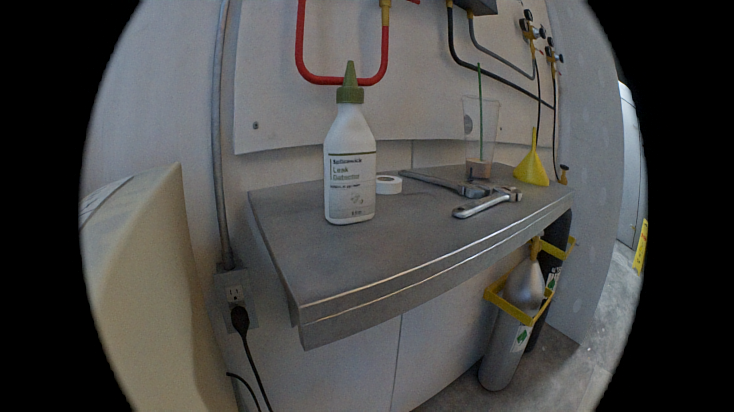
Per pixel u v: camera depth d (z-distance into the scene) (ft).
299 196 1.394
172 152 1.181
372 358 2.423
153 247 0.522
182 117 1.167
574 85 3.185
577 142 3.458
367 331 2.286
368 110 1.713
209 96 1.232
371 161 1.041
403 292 0.783
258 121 1.377
